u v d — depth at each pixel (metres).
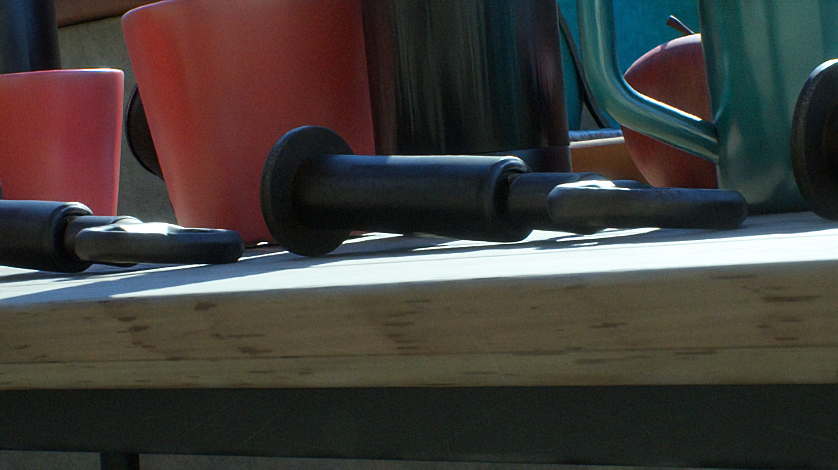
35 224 0.600
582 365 0.326
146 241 0.548
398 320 0.352
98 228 0.568
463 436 0.443
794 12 0.533
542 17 0.676
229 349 0.381
